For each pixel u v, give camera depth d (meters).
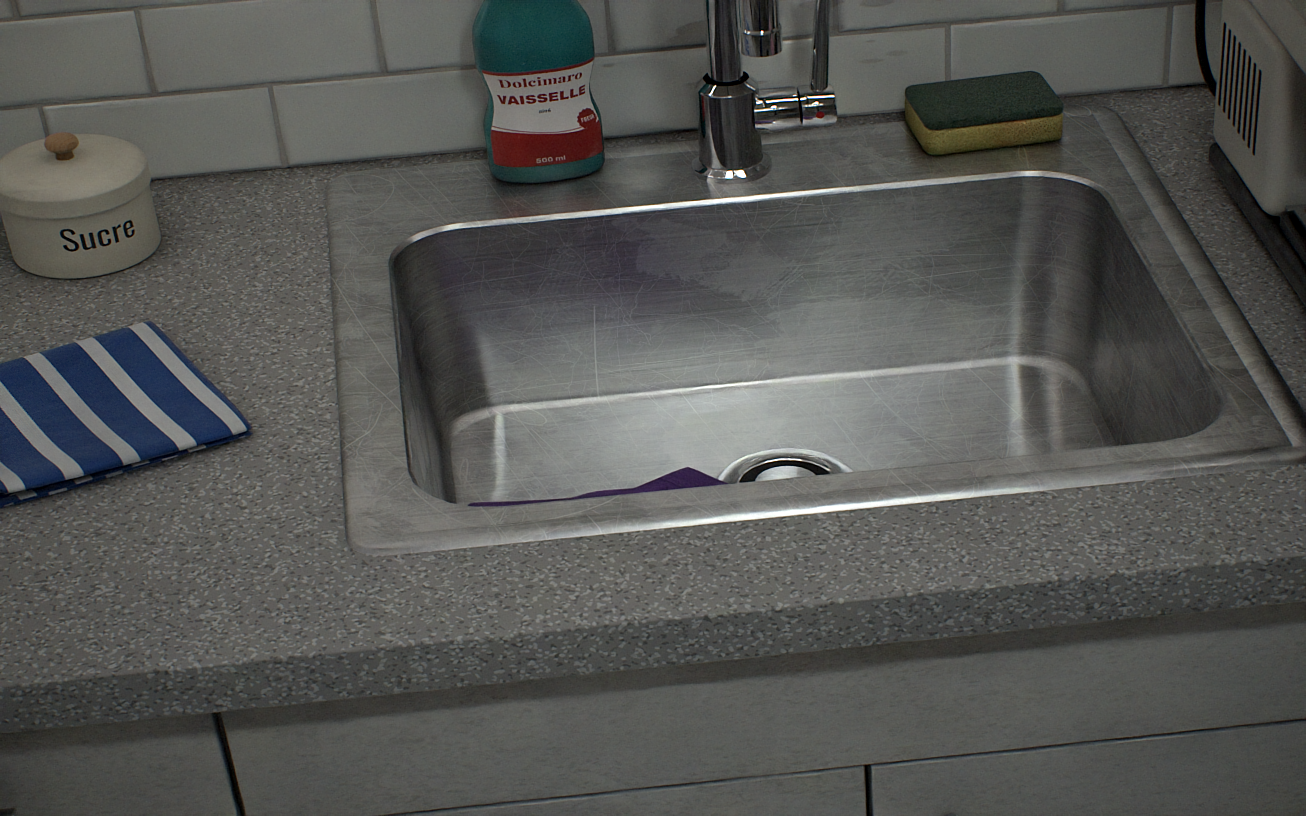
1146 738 1.652
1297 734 1.663
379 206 1.914
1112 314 1.880
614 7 1.917
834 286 1.945
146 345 1.752
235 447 1.663
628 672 1.570
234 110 1.938
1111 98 2.001
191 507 1.611
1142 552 1.523
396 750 1.591
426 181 1.942
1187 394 1.722
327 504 1.606
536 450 1.927
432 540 1.562
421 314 1.901
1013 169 1.911
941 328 1.975
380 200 1.921
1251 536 1.530
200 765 1.582
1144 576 1.511
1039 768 1.658
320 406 1.698
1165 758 1.664
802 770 1.637
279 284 1.832
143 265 1.864
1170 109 1.981
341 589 1.533
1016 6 1.951
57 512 1.613
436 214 1.899
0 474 1.627
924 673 1.596
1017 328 1.981
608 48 1.940
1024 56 1.979
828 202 1.905
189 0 1.879
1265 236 1.780
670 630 1.500
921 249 1.935
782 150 1.954
